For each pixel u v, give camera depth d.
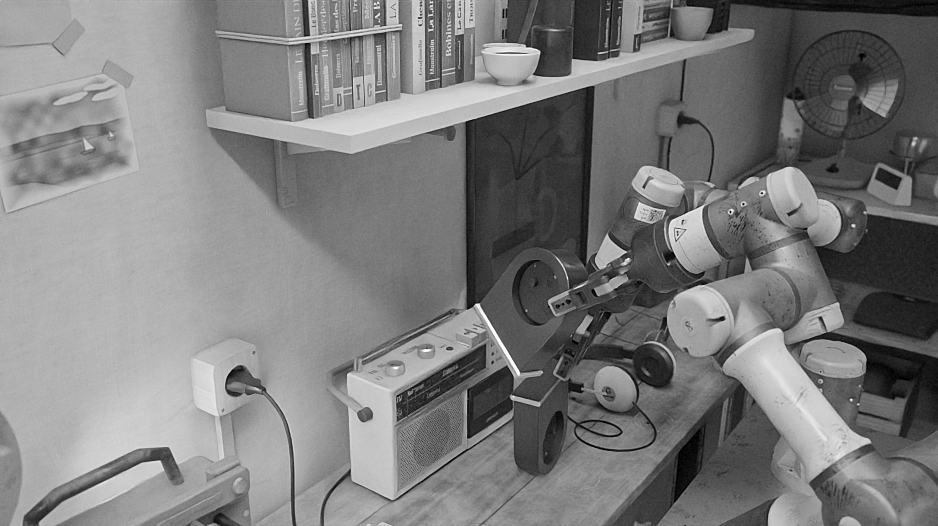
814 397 0.785
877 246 2.756
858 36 2.634
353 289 1.302
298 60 0.933
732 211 0.910
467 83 1.178
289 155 1.127
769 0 2.125
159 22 0.951
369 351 1.331
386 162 1.303
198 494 0.825
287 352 1.216
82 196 0.920
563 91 1.220
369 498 1.268
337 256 1.258
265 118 0.964
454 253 1.495
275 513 1.234
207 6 0.996
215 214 1.066
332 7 0.954
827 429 0.769
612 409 1.481
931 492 0.738
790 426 0.783
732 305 0.820
